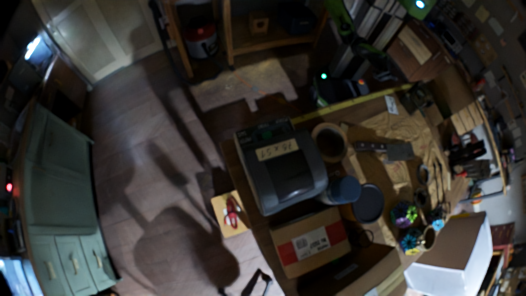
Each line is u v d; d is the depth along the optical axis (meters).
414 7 0.463
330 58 1.759
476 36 0.794
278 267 0.373
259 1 1.513
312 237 0.348
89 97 1.315
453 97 0.516
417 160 0.506
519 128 0.565
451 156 0.528
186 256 1.063
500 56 0.564
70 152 0.807
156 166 1.225
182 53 1.187
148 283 0.937
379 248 0.350
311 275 0.373
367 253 0.363
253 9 1.595
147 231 1.070
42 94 0.529
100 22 0.820
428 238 0.409
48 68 0.584
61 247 0.441
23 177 0.269
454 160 0.543
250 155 0.292
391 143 0.509
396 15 0.683
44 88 0.546
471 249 0.445
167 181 1.205
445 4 0.875
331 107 0.518
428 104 0.477
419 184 0.480
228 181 1.263
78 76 1.074
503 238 0.673
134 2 0.898
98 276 0.646
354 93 1.324
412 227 0.433
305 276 0.371
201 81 1.453
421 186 0.479
